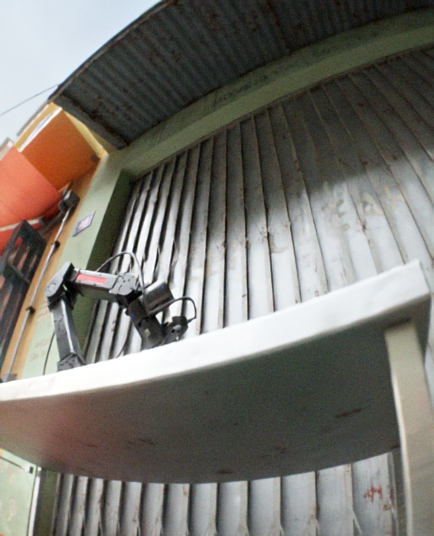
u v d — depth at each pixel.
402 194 1.119
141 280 0.782
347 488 0.705
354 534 0.634
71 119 2.715
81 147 2.908
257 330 0.294
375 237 1.113
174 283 1.592
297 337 0.268
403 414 0.200
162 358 0.337
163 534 0.905
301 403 0.357
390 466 0.689
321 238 1.257
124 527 0.983
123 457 0.627
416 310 0.230
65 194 2.624
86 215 2.361
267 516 0.794
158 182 2.248
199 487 0.956
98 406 0.406
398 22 1.648
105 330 1.691
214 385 0.328
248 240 1.478
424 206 1.045
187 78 2.229
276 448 0.500
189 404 0.369
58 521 1.127
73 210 2.619
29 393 0.442
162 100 2.393
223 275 1.406
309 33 1.956
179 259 1.628
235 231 1.559
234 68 2.216
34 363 1.653
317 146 1.582
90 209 2.381
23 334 1.932
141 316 0.757
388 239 1.075
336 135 1.549
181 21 1.777
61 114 2.654
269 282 1.251
